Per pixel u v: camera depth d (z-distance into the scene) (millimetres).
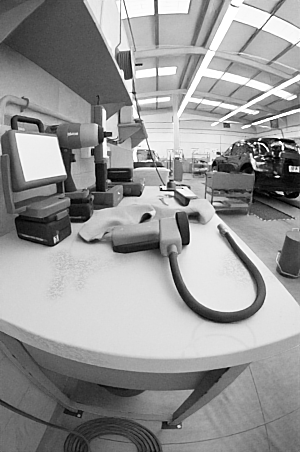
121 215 441
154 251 307
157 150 13057
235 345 108
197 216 456
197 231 386
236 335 119
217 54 4306
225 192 3362
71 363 249
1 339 213
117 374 238
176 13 2887
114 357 117
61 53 383
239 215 3103
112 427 294
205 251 295
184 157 12894
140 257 289
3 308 149
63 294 193
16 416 150
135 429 286
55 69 472
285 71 3998
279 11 1633
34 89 436
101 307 176
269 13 1871
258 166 3457
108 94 776
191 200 516
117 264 268
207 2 2232
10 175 258
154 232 306
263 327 117
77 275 236
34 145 300
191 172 13049
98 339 131
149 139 12965
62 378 463
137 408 410
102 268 257
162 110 12300
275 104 7177
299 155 2934
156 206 472
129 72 1264
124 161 2066
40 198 355
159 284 217
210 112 11580
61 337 128
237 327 129
